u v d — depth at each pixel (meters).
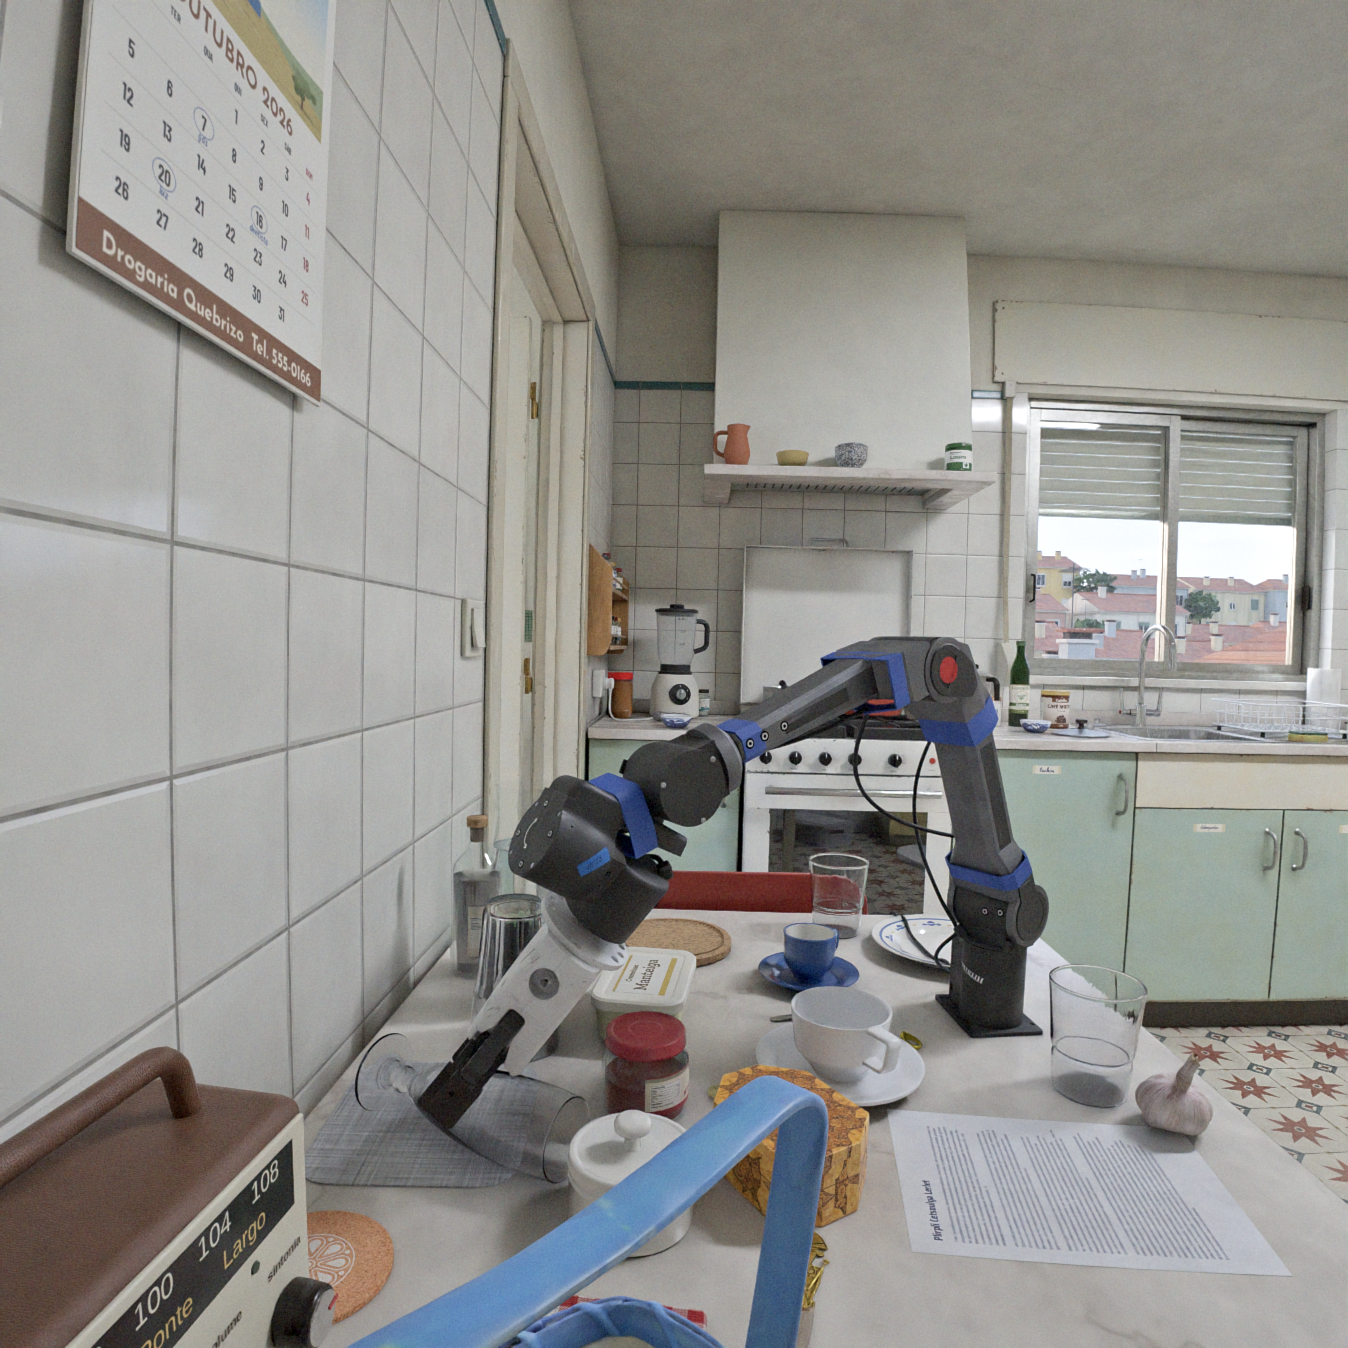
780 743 0.630
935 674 0.691
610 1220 0.207
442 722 1.057
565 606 2.225
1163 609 2.978
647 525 2.930
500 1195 0.541
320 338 0.656
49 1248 0.266
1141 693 2.786
